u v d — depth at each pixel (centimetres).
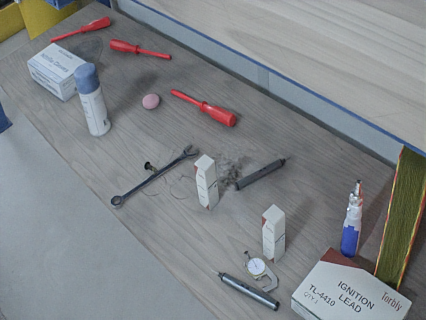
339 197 106.0
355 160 113.4
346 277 86.7
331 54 26.6
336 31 26.4
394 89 24.1
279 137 122.3
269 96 148.6
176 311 114.7
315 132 122.0
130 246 130.6
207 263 97.8
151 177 116.3
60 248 132.0
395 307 80.4
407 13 27.1
